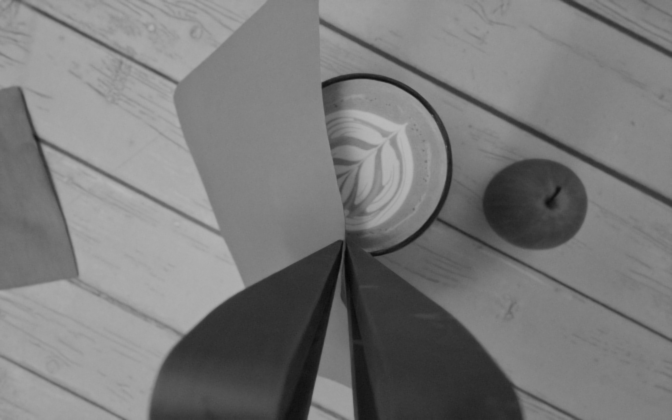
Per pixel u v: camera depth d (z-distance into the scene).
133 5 0.274
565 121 0.267
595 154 0.269
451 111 0.270
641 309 0.277
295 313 0.065
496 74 0.267
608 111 0.266
